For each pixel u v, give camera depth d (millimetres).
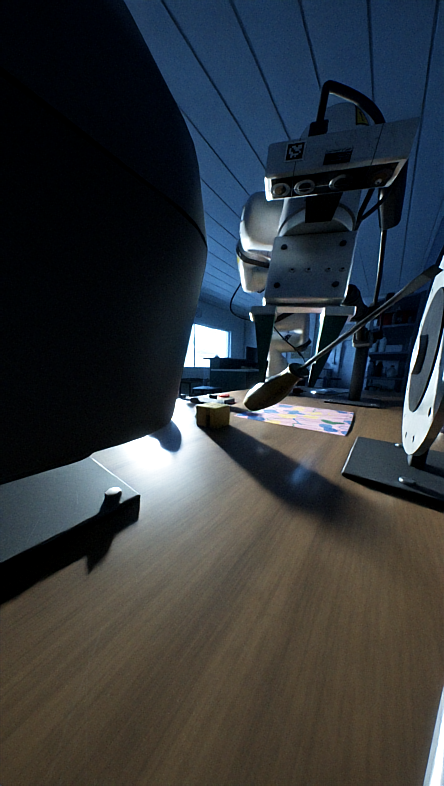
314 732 60
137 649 77
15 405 75
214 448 267
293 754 57
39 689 67
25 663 73
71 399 88
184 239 107
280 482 191
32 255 67
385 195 214
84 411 94
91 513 141
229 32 819
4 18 53
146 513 148
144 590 97
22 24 55
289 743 58
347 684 69
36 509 144
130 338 99
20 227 63
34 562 110
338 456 248
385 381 3824
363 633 83
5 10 53
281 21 792
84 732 60
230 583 101
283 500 165
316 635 82
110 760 55
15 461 80
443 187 1504
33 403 79
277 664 74
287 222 200
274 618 87
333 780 53
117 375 100
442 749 51
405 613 90
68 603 92
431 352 160
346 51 864
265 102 1035
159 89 87
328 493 175
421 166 1350
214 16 782
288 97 1014
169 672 72
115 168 76
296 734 60
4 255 62
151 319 105
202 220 119
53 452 89
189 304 128
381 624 86
